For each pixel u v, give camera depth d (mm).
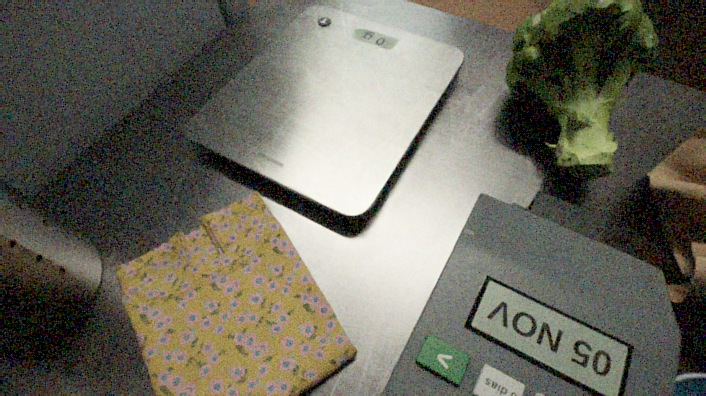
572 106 352
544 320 196
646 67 341
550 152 403
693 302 268
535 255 224
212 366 294
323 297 320
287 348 299
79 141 471
